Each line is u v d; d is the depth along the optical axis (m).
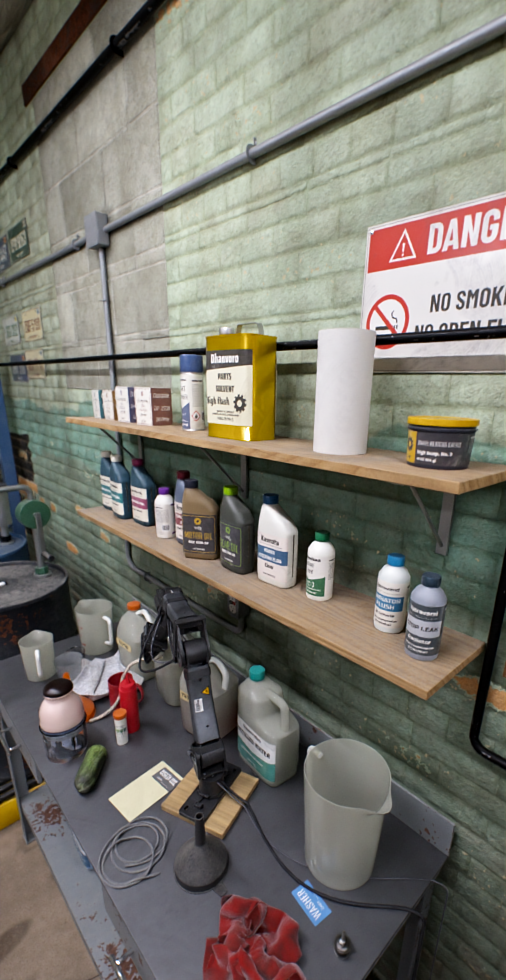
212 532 1.277
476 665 0.945
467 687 0.973
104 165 1.581
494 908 1.036
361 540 1.099
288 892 0.973
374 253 0.918
